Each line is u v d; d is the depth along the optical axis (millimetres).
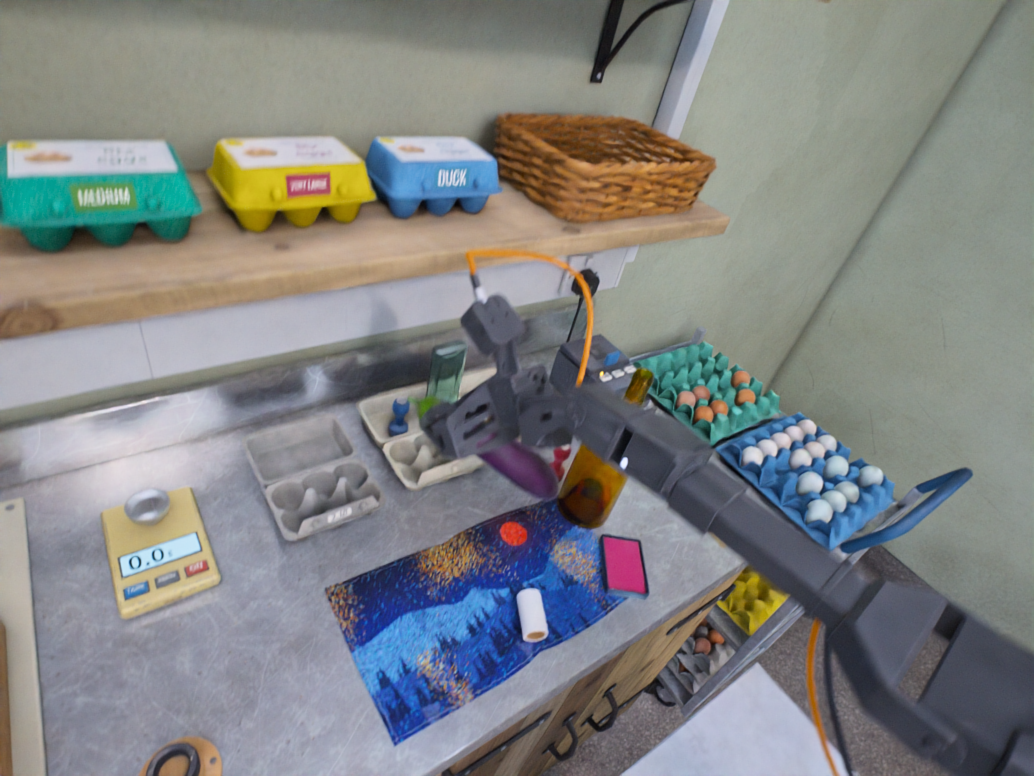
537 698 704
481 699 691
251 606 725
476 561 838
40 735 571
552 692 719
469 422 536
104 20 561
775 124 1283
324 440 962
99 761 573
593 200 757
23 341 632
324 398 1016
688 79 992
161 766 555
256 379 909
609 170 725
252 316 774
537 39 833
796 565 370
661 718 1599
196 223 586
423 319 954
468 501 922
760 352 2095
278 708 641
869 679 316
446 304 962
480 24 773
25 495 783
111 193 485
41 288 459
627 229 795
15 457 766
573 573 853
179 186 512
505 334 523
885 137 1610
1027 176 1572
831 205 1685
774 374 2333
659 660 1237
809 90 1275
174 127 651
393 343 1042
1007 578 1832
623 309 1409
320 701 655
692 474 423
